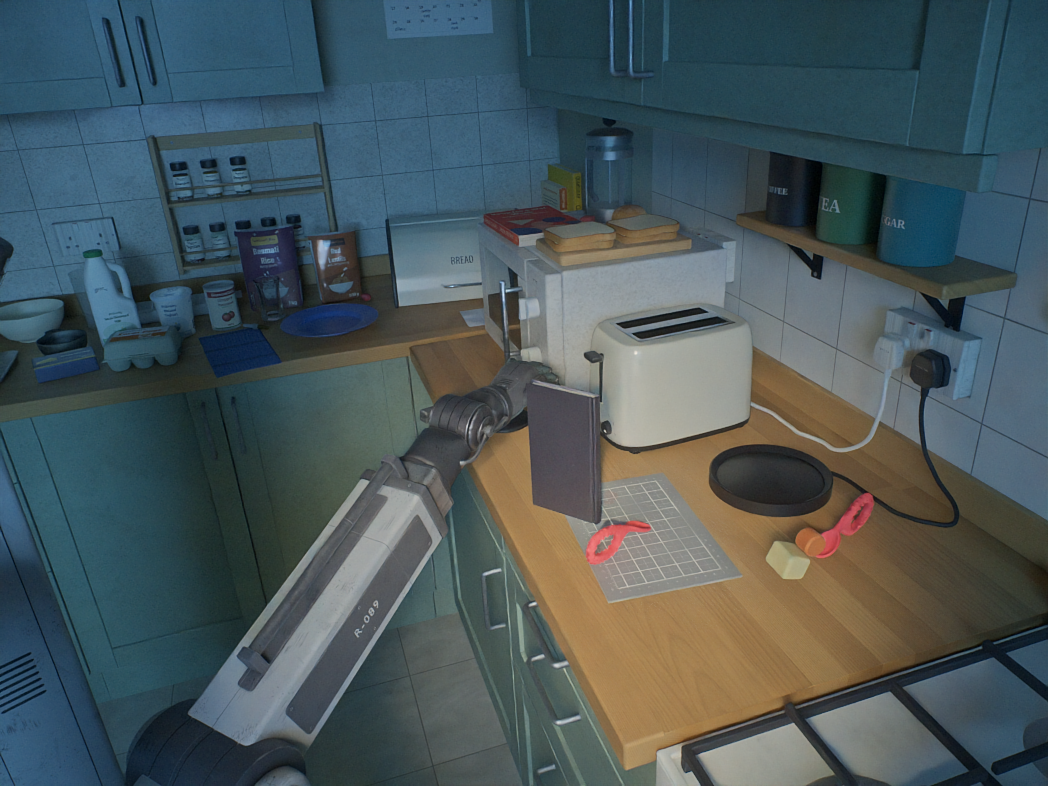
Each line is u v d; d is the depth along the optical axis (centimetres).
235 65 179.1
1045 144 65.9
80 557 184.9
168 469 183.6
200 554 194.4
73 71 170.1
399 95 221.4
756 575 101.3
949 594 96.2
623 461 129.4
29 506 176.2
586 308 139.8
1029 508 101.1
